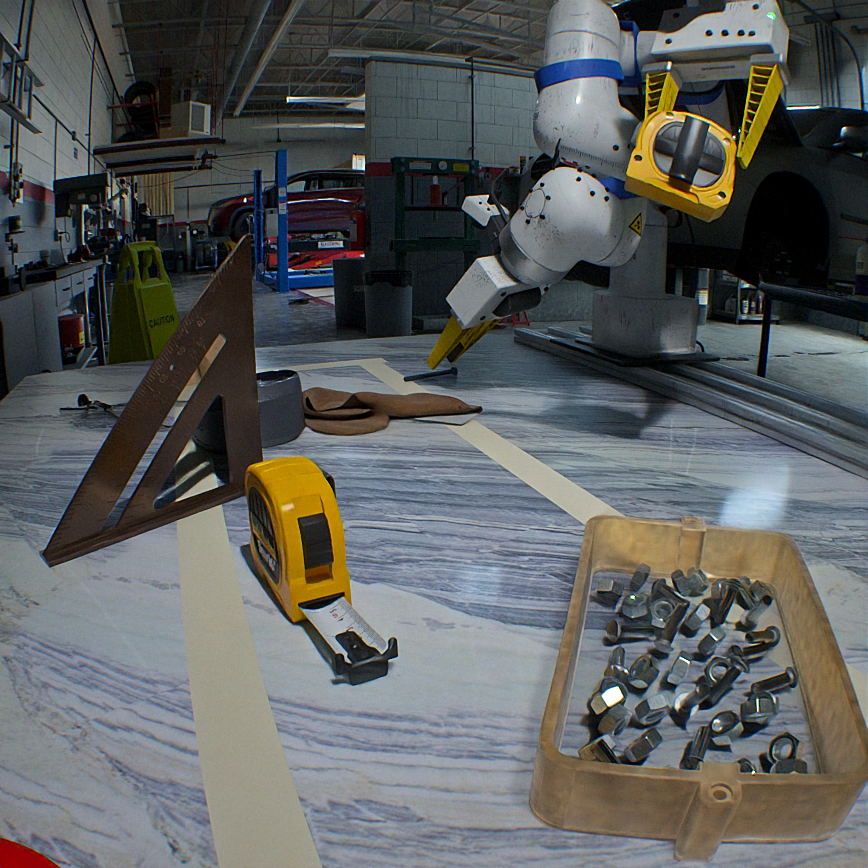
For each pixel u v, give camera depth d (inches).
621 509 17.11
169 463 16.14
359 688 10.32
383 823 7.54
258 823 7.37
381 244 229.60
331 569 12.05
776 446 22.05
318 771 8.43
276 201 375.71
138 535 15.40
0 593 12.18
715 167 15.08
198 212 737.65
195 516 16.58
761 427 23.37
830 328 301.15
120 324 88.91
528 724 9.44
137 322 88.11
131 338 89.41
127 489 18.23
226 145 723.33
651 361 31.36
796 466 20.03
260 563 13.44
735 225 103.63
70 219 234.99
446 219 235.74
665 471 19.76
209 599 12.76
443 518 16.70
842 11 232.32
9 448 21.78
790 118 108.19
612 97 21.63
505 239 23.96
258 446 18.41
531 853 6.99
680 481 18.95
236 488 18.03
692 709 9.18
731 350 215.31
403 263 220.66
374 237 227.81
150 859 6.49
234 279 16.53
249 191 753.85
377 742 9.08
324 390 25.85
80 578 13.18
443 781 8.31
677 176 15.11
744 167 15.00
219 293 16.26
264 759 8.58
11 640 10.61
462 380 31.23
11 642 10.55
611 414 25.83
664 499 17.68
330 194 540.00
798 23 263.05
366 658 10.49
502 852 7.04
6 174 131.88
